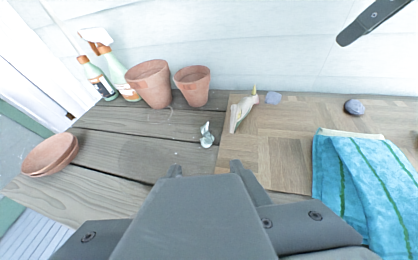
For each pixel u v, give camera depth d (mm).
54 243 851
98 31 303
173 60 426
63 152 314
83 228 51
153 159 292
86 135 375
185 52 399
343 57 314
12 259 806
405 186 163
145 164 286
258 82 423
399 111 286
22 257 810
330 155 221
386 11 118
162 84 351
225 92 424
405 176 169
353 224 167
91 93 650
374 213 152
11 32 434
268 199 76
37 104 1118
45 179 290
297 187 215
